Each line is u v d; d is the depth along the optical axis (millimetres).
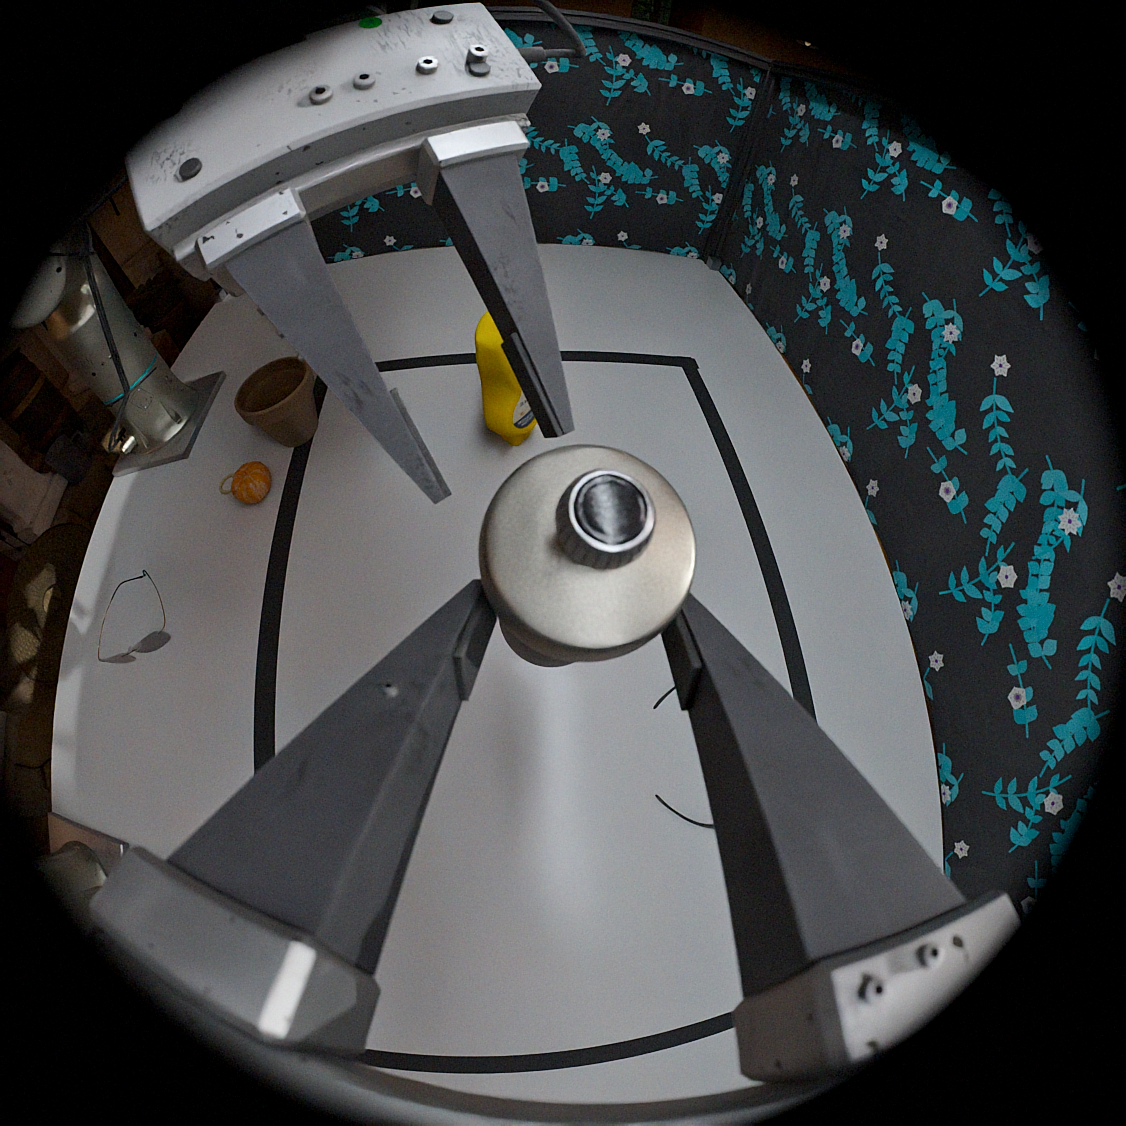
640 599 72
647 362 607
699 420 561
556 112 490
